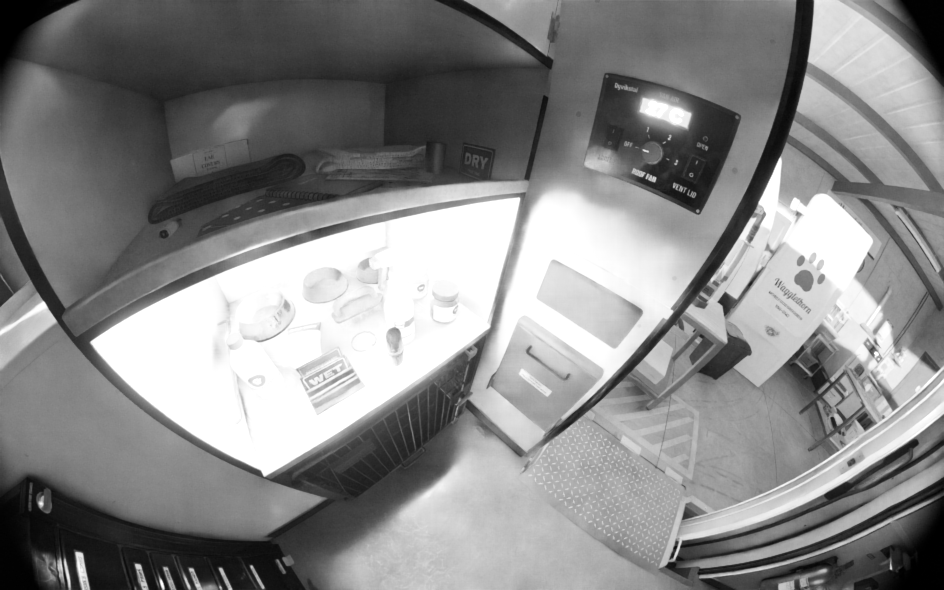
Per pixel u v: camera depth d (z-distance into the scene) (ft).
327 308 2.060
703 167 0.705
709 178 0.711
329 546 1.779
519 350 2.090
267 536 1.460
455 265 2.247
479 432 3.486
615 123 0.908
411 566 1.823
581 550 2.064
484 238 1.851
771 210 3.273
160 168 0.678
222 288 1.713
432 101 1.616
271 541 1.534
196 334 0.920
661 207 1.004
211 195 0.739
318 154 1.285
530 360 2.036
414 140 1.954
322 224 0.638
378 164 1.384
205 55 0.364
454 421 3.264
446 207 1.051
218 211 0.673
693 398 4.285
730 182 0.673
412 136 1.951
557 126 1.187
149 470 0.381
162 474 0.454
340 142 1.964
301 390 1.389
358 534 2.017
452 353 1.898
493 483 2.877
